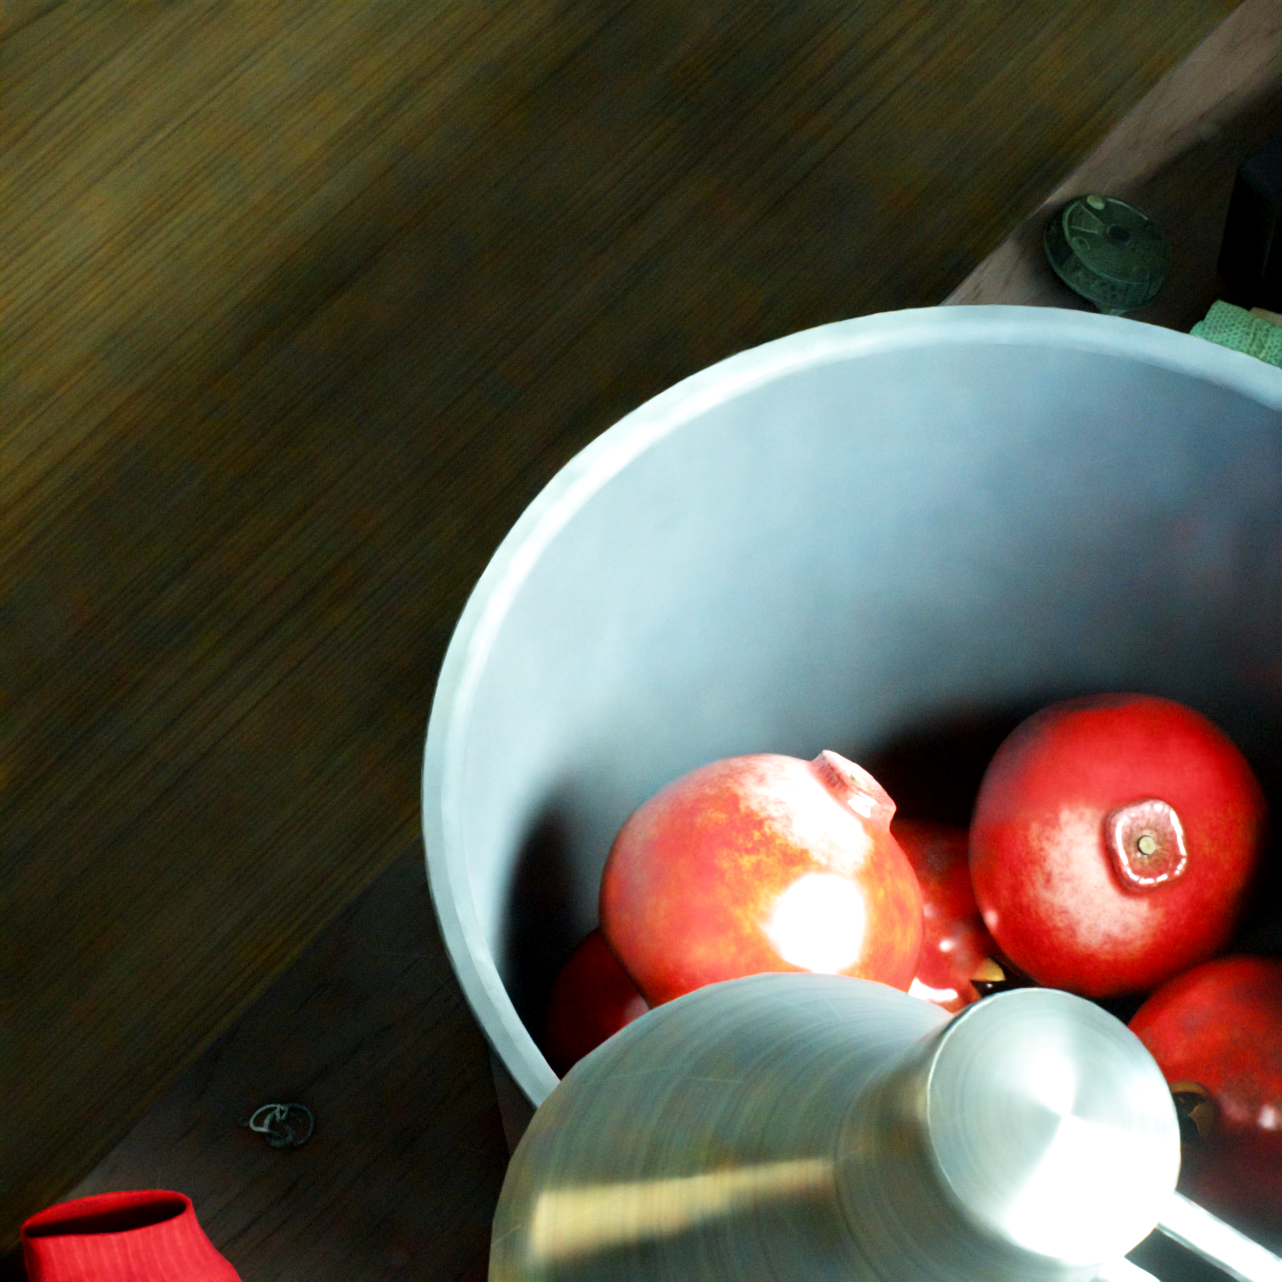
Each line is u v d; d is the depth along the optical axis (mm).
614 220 2317
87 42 2401
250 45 2399
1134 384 974
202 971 2021
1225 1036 989
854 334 964
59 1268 1008
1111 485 1009
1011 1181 634
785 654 1062
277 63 2390
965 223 2318
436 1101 1137
